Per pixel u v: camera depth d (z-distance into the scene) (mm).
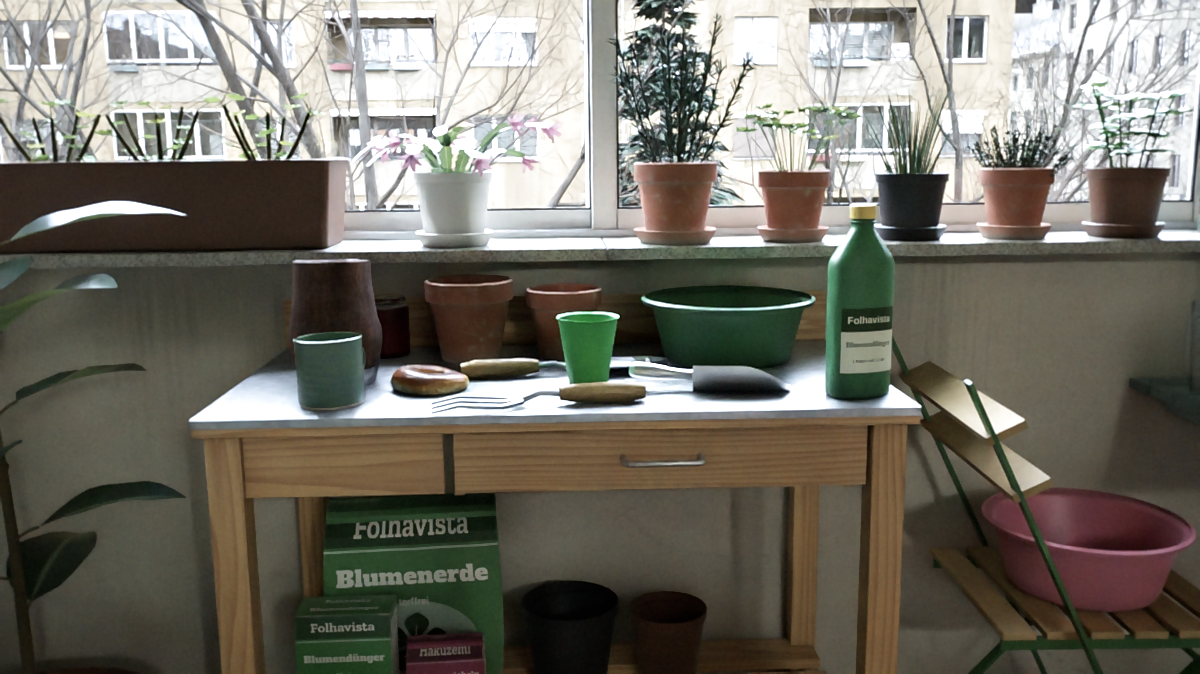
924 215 1737
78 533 1721
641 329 1799
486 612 1663
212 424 1307
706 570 1899
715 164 1726
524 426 1324
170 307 1778
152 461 1823
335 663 1545
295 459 1343
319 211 1690
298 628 1533
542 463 1357
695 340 1560
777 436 1363
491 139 1717
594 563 1888
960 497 1821
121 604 1866
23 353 1782
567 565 1887
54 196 1667
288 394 1444
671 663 1732
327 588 1625
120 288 1770
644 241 1748
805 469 1372
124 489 1513
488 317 1627
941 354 1846
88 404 1802
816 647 1933
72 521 1836
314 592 1825
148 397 1804
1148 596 1535
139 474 1827
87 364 1790
